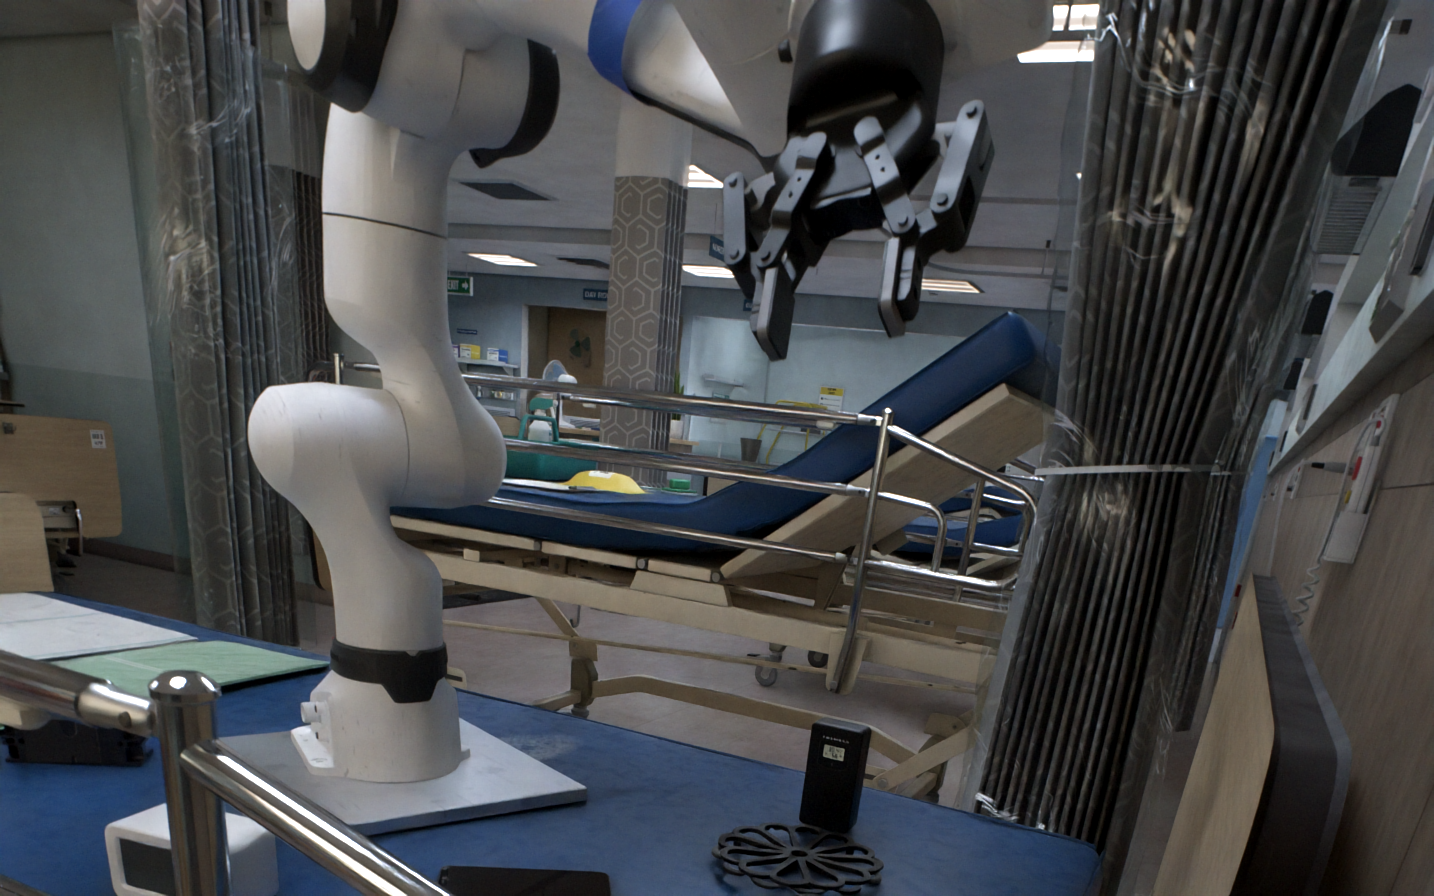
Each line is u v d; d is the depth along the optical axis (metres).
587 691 3.625
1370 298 1.744
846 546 2.911
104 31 5.178
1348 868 0.782
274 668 1.501
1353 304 3.186
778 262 0.495
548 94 0.854
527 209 8.382
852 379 12.346
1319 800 0.307
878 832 1.177
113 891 0.844
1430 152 1.401
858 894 1.010
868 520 2.196
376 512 0.988
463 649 5.156
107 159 5.457
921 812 1.267
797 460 2.287
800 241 0.501
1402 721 0.742
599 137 6.010
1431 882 0.553
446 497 1.045
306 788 1.053
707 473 2.316
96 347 5.936
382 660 1.051
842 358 12.314
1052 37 3.303
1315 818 0.305
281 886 0.881
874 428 2.187
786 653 6.014
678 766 1.334
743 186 0.513
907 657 2.331
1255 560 5.546
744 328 11.915
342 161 0.871
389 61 0.771
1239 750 0.461
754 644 6.164
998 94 4.539
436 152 0.878
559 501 2.574
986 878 1.088
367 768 1.089
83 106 5.409
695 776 1.298
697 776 1.299
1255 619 0.679
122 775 1.078
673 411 3.329
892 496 2.163
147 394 5.888
